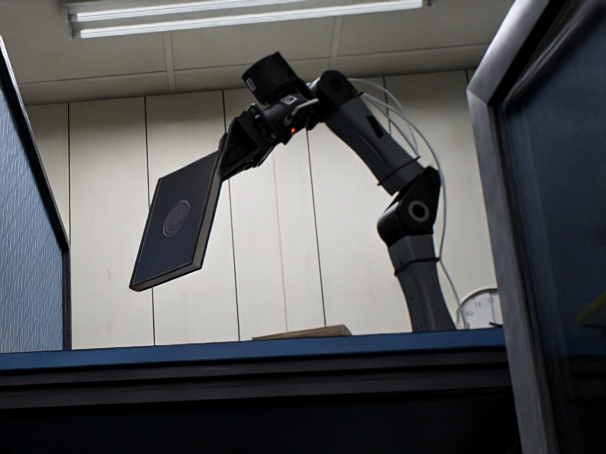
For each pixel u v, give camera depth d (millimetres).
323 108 2004
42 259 2597
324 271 4286
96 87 4608
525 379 951
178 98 4642
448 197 4312
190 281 4356
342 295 4242
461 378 1317
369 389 1329
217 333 4266
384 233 1963
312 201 4392
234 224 4410
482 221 4258
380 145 1963
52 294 2722
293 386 1345
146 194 4513
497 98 1021
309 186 4416
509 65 976
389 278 4237
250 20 4006
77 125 4671
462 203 4295
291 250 4336
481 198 4290
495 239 1015
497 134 1021
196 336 4275
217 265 4361
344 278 4264
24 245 2361
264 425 1624
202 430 1650
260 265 4334
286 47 4347
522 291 968
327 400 1360
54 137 4668
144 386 1384
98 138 4635
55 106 4719
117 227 4483
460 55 4393
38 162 2512
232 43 4324
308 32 4258
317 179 4421
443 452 1762
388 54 4384
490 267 4191
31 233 2462
